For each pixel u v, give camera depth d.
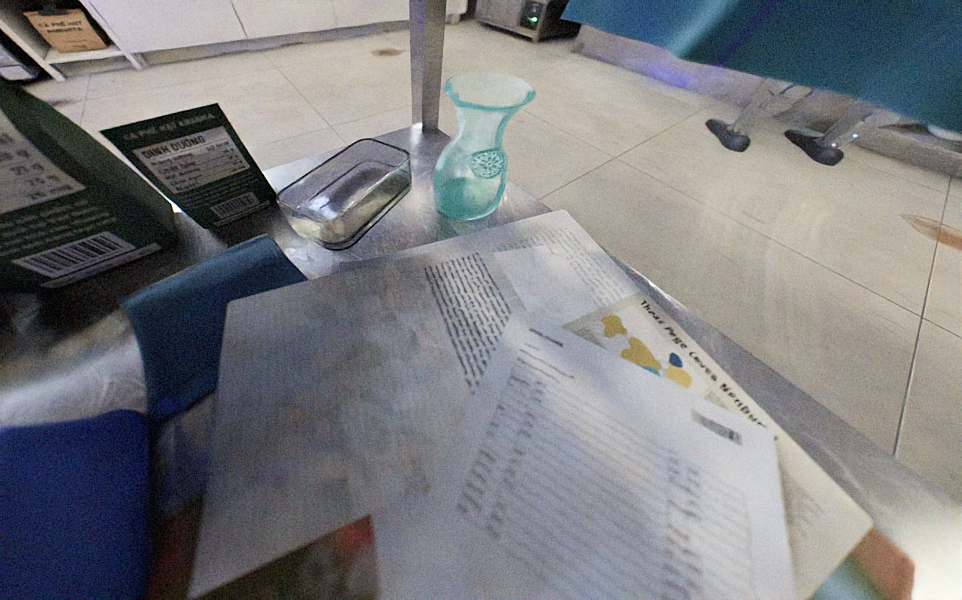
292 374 0.297
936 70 0.205
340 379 0.295
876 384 0.485
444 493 0.240
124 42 1.207
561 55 1.652
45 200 0.287
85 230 0.324
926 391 0.481
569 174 0.865
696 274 0.628
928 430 0.442
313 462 0.252
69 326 0.326
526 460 0.257
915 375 0.498
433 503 0.236
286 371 0.299
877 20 0.219
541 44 1.789
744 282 0.618
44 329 0.323
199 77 1.261
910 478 0.260
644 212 0.760
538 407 0.285
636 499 0.241
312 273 0.385
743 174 0.896
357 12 1.629
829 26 0.234
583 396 0.293
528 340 0.331
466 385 0.297
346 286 0.359
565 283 0.386
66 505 0.188
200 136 0.355
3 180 0.260
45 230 0.303
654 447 0.266
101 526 0.198
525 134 1.019
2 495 0.166
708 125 1.100
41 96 1.089
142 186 0.392
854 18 0.225
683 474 0.254
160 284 0.345
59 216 0.302
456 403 0.286
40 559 0.166
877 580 0.217
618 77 1.441
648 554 0.221
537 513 0.234
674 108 1.212
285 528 0.225
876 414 0.455
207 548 0.216
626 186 0.834
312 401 0.282
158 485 0.240
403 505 0.236
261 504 0.233
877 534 0.234
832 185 0.873
